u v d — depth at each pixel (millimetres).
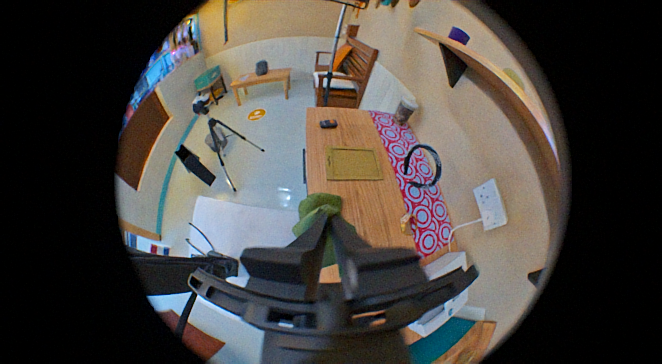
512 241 156
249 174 1104
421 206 426
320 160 427
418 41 380
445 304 203
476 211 321
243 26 692
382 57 722
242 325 462
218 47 779
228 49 933
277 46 1305
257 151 1226
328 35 1333
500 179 229
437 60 344
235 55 1114
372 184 426
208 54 764
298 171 1224
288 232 323
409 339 197
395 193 428
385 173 456
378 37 673
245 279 234
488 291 173
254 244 286
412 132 613
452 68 257
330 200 358
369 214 380
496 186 227
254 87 1767
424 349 155
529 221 107
